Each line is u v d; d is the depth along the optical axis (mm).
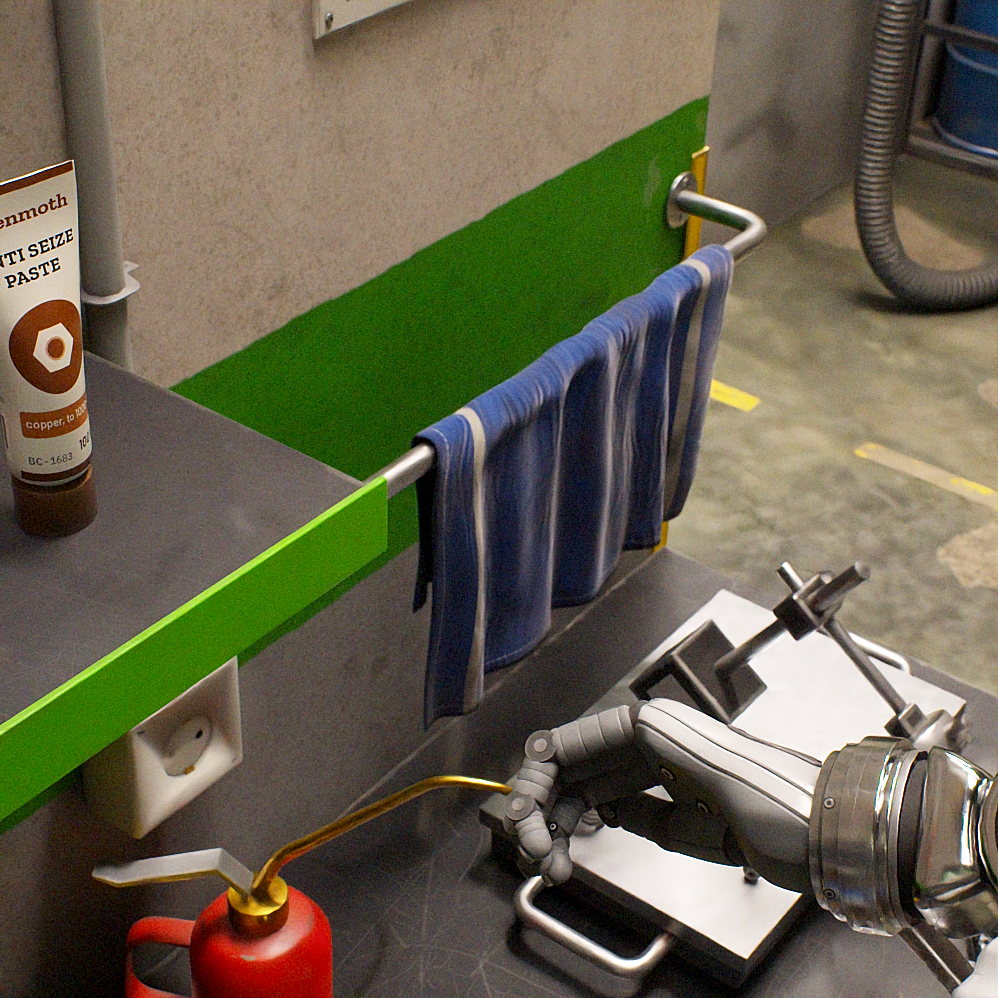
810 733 1247
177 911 1145
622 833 1162
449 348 1157
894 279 3592
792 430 3281
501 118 1109
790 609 1125
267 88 929
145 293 913
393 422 1137
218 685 1010
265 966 1003
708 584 1465
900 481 3157
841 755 612
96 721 675
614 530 1249
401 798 966
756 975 1135
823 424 3301
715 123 3559
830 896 601
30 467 724
